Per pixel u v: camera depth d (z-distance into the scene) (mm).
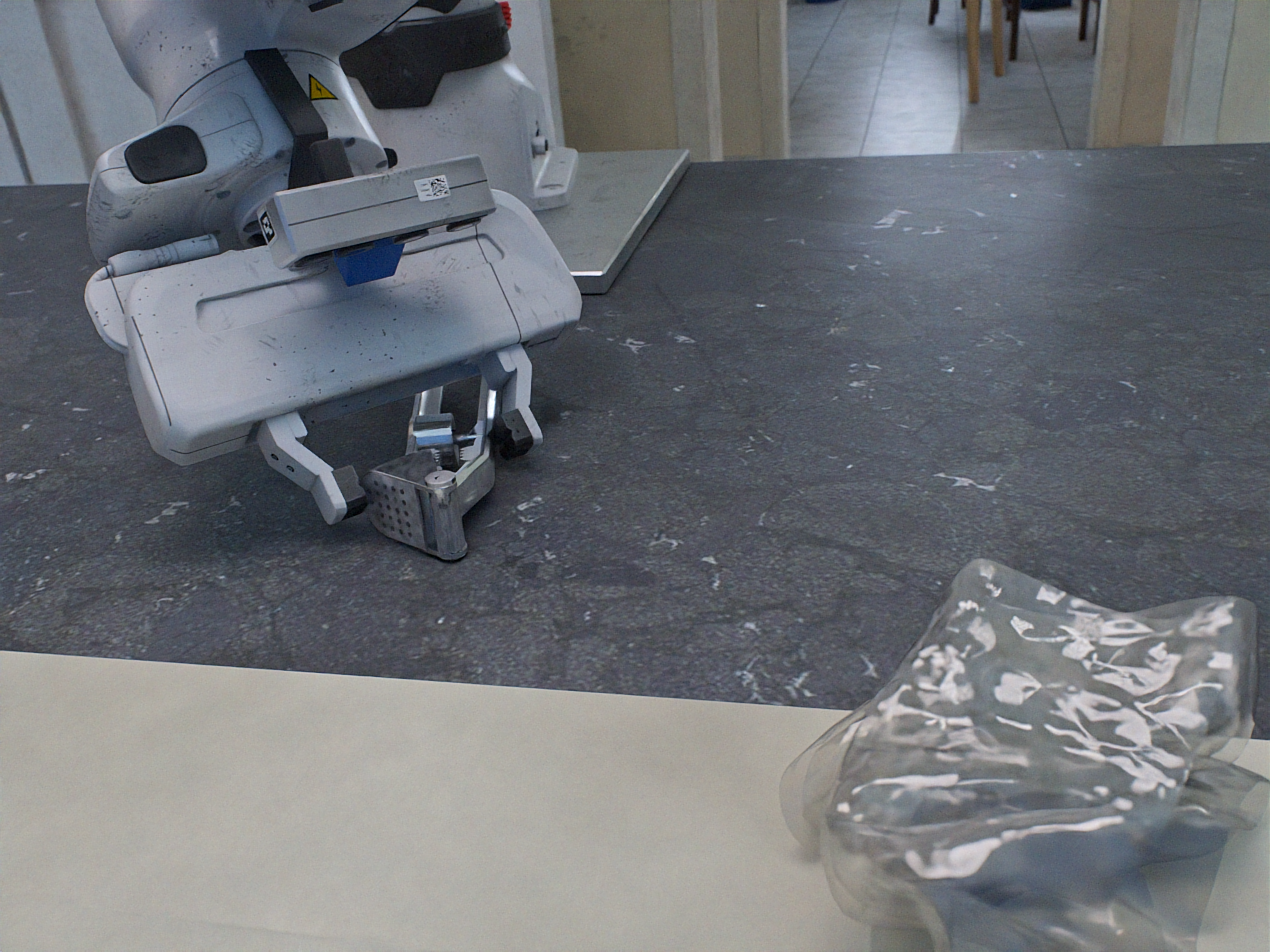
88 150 1875
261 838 344
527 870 325
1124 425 524
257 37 507
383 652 421
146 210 483
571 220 835
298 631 437
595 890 316
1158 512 458
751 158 3715
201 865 337
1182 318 624
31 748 390
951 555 444
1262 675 370
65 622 457
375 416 603
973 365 594
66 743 391
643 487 512
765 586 437
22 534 523
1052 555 438
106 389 667
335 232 450
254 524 513
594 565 460
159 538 509
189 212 501
